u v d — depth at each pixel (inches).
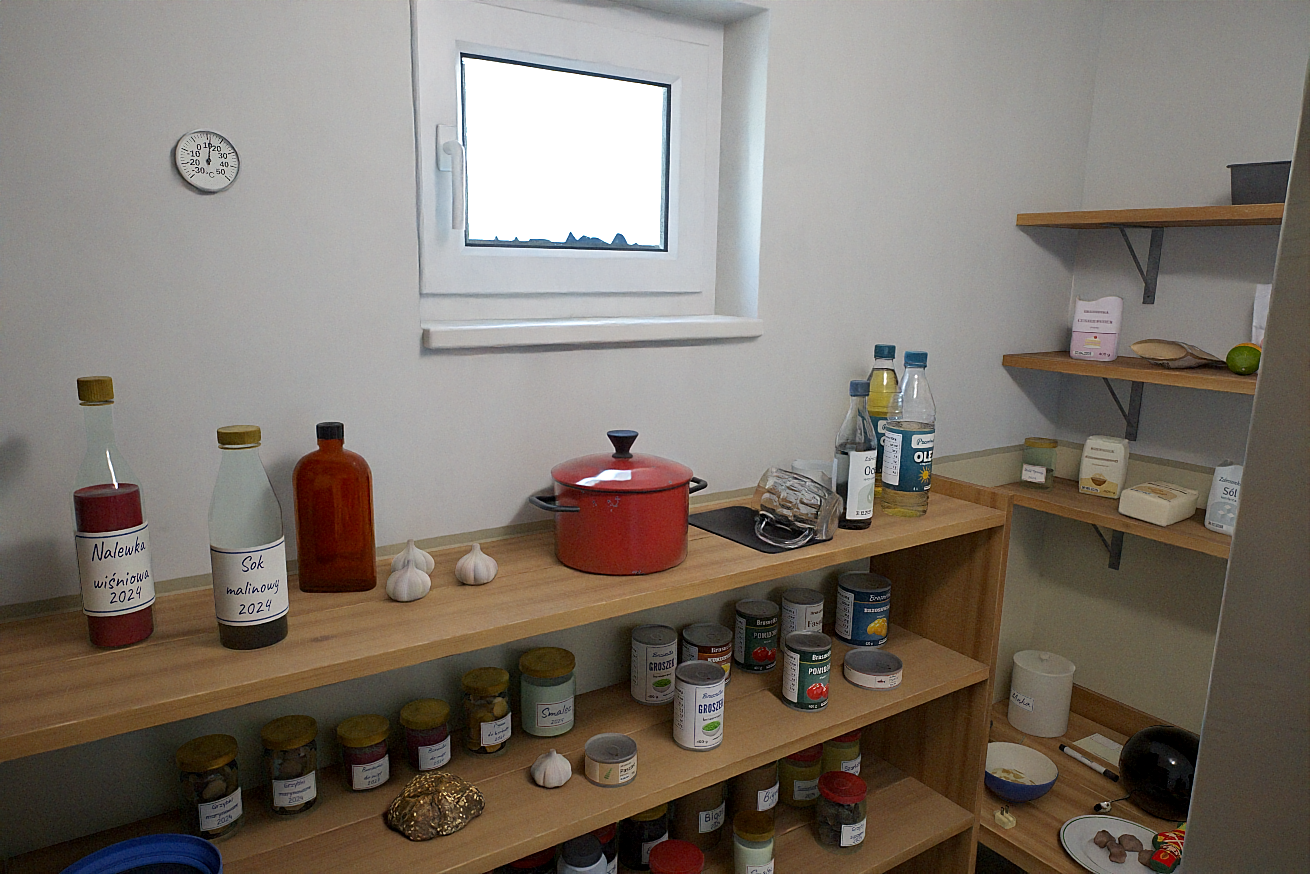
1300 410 10.83
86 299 39.23
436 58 49.68
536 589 44.80
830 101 60.96
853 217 64.11
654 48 57.19
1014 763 73.03
